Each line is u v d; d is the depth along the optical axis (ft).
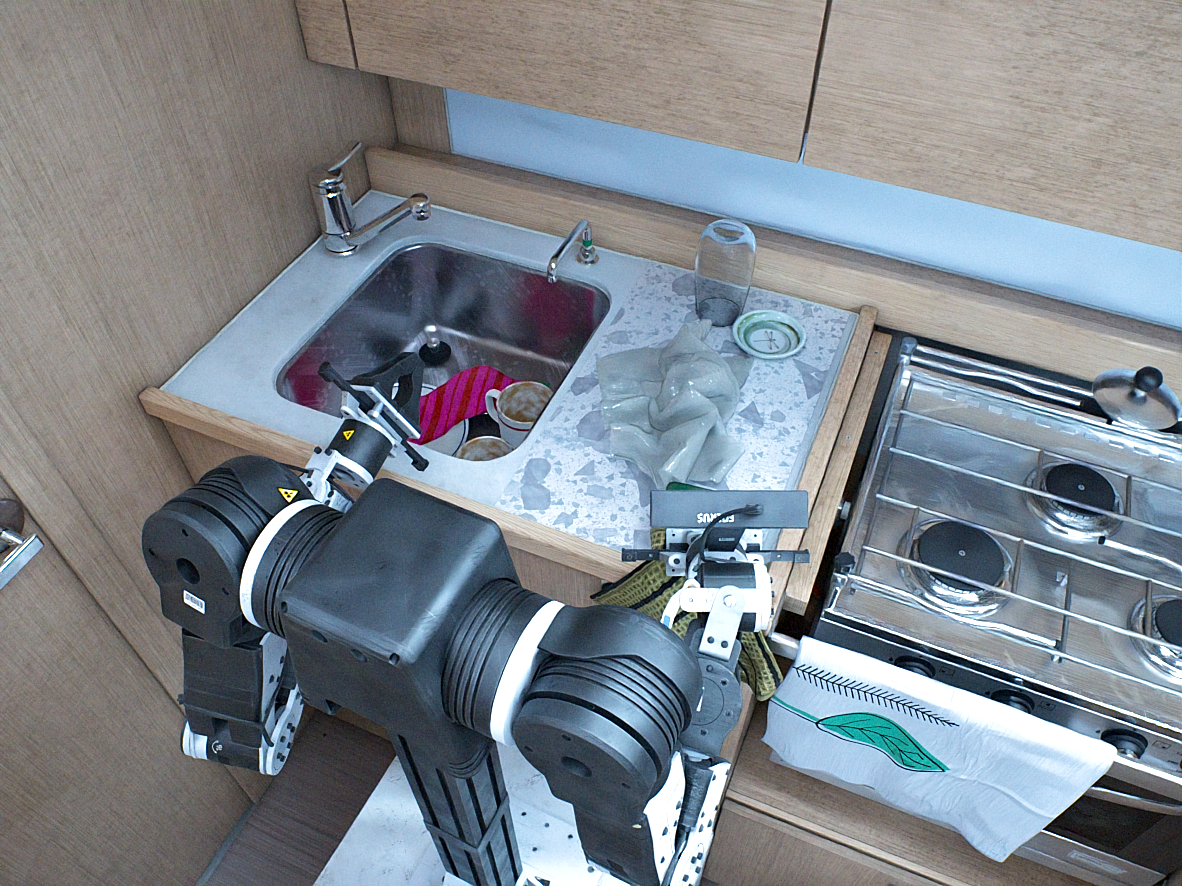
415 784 2.662
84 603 3.764
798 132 3.356
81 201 3.168
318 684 2.053
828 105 3.238
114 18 3.062
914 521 3.387
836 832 4.285
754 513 2.286
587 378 3.830
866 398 3.843
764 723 4.655
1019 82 2.922
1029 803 3.021
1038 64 2.861
